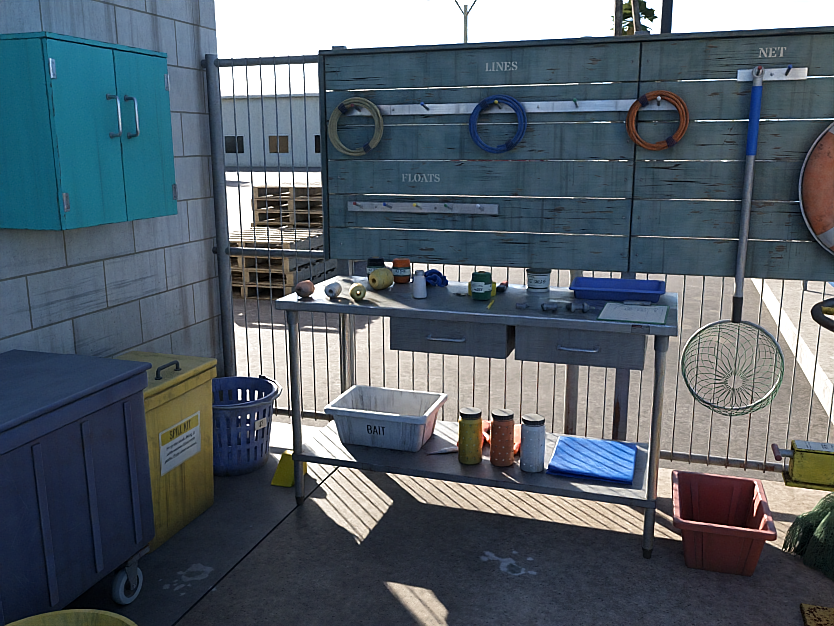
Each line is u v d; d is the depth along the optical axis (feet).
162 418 9.291
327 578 8.791
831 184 9.204
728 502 9.852
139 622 7.996
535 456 9.699
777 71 9.374
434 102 10.806
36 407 6.644
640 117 10.001
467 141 10.778
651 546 9.124
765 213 9.769
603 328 8.643
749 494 9.763
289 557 9.244
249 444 11.453
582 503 10.596
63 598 7.071
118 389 7.546
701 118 9.776
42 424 6.641
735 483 9.816
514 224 10.814
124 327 10.885
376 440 10.542
